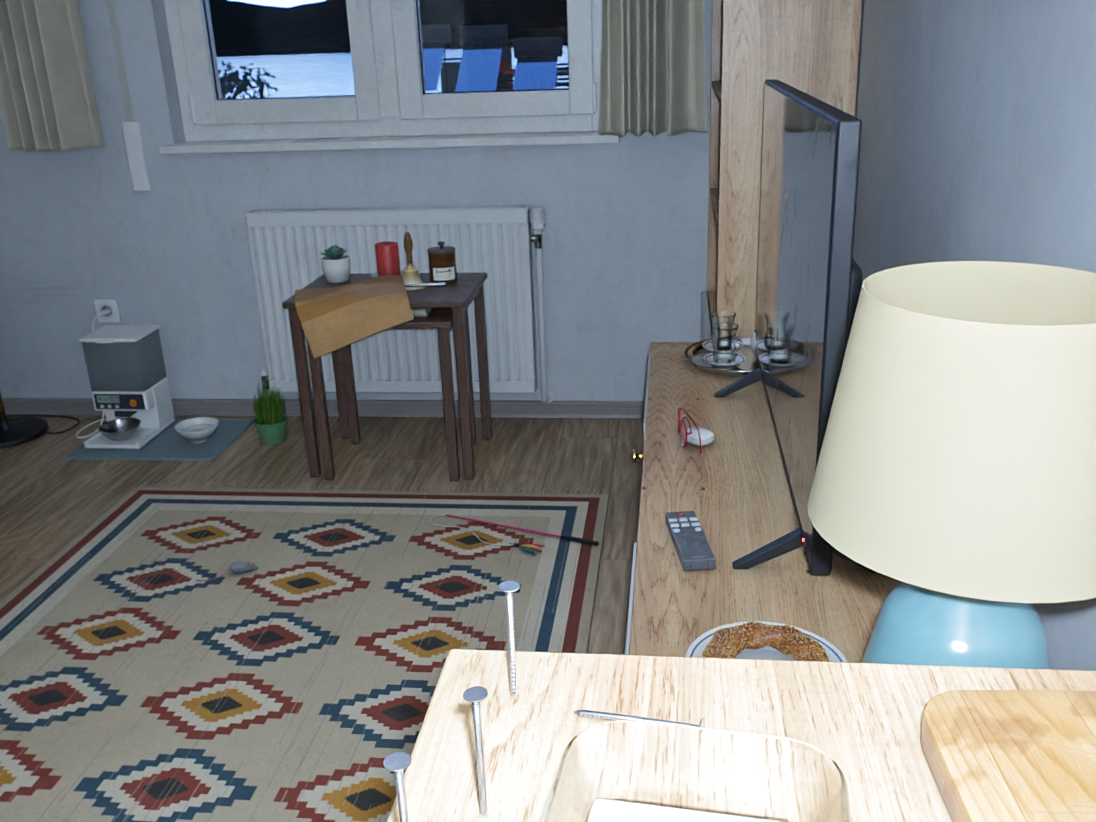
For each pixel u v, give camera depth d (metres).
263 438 3.285
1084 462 0.652
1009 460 0.654
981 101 1.353
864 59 2.189
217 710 1.979
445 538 2.626
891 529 0.702
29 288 3.500
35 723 1.961
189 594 2.403
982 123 1.348
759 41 2.245
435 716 0.474
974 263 0.809
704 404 2.067
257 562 2.540
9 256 3.467
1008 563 0.666
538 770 0.437
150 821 1.701
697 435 1.851
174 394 3.580
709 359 2.292
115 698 2.028
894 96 1.888
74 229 3.407
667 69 2.940
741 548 1.491
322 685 2.044
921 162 1.679
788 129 1.577
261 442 3.310
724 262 2.423
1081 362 0.639
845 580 1.395
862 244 2.199
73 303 3.501
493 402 3.446
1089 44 1.002
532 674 0.502
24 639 2.243
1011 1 1.235
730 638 1.203
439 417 3.481
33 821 1.711
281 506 2.842
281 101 3.243
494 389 3.326
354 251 3.222
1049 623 1.098
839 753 0.440
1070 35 1.050
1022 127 1.193
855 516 0.727
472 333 3.271
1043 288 0.796
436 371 3.333
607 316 3.307
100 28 3.166
